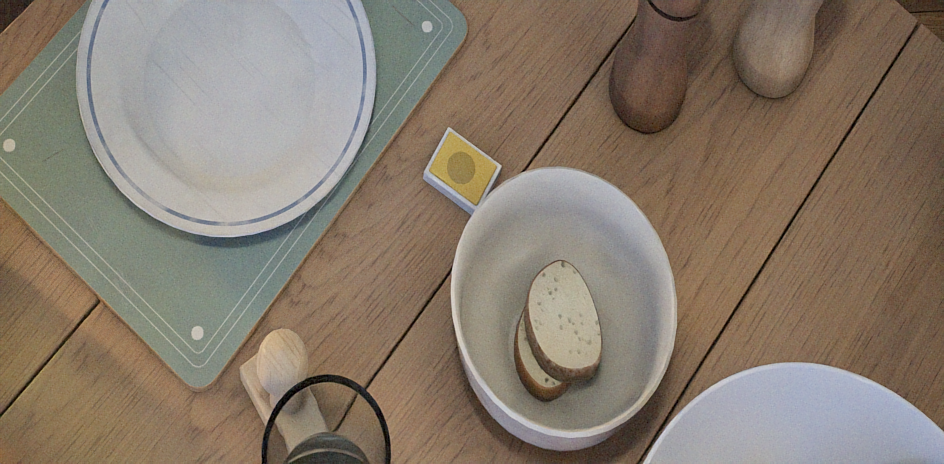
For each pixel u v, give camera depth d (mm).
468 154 999
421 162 1004
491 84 1033
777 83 1035
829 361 980
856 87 1062
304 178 965
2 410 912
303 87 1003
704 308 985
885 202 1029
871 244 1016
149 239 957
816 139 1042
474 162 997
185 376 925
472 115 1022
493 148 1014
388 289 967
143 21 1002
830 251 1011
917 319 998
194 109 988
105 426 914
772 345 980
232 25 1015
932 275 1012
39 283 944
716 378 967
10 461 901
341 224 981
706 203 1015
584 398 939
